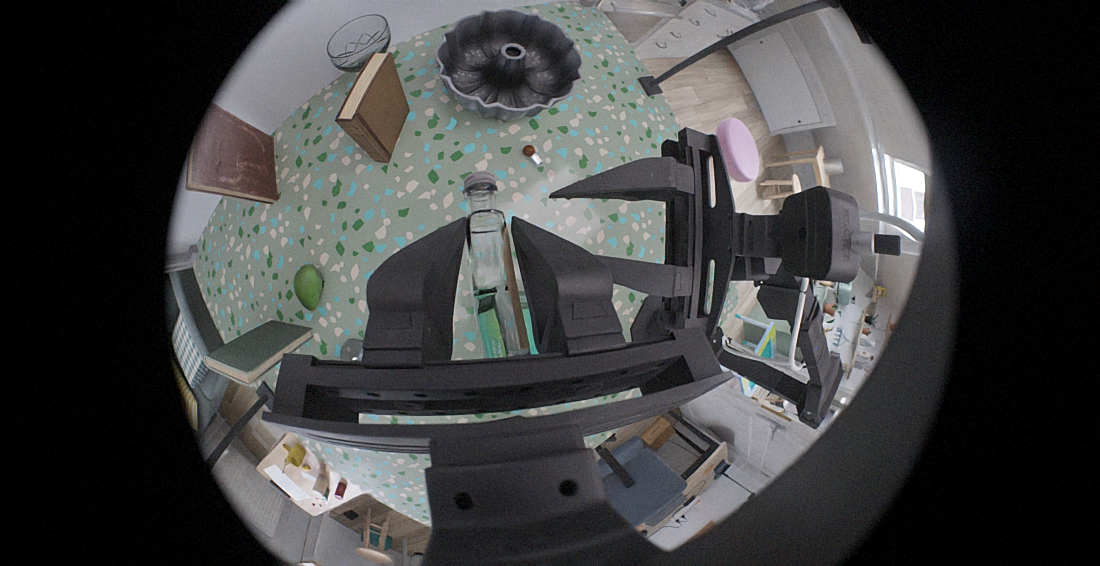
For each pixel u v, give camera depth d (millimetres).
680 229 171
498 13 256
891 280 1064
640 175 132
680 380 77
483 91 360
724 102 1739
